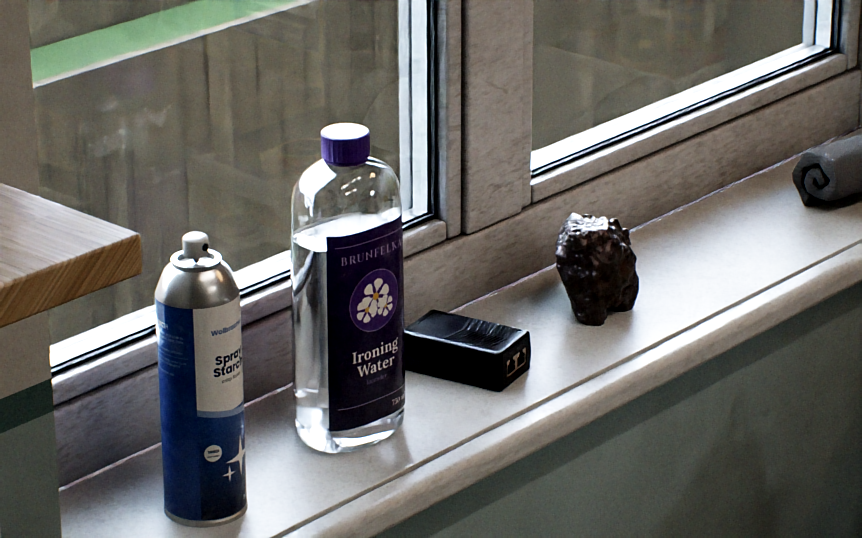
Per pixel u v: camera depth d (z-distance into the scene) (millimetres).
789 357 2204
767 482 2229
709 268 2184
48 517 1588
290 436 1894
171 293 1709
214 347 1718
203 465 1748
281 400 1950
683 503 2136
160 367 1738
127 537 1754
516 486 1951
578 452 2002
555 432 1927
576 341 2047
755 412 2185
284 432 1900
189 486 1756
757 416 2189
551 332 2064
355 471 1841
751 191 2352
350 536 1775
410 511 1819
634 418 2049
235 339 1730
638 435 2059
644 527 2101
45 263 1182
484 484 1920
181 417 1737
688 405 2103
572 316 2093
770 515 2248
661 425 2081
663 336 2055
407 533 1864
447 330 1988
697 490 2147
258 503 1797
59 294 1186
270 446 1879
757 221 2283
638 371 1997
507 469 1937
